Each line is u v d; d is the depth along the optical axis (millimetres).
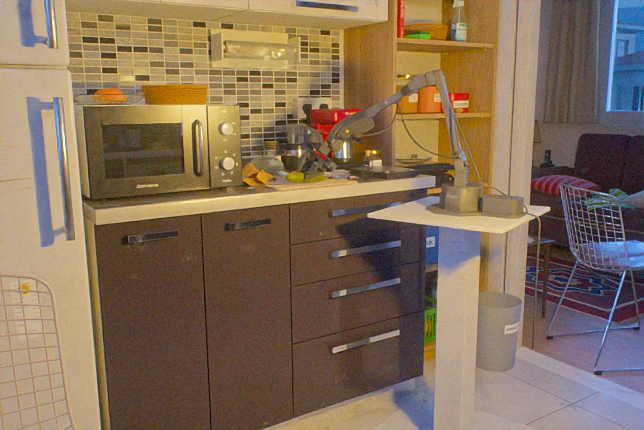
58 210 1474
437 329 1974
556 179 4720
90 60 2069
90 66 2072
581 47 5149
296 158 2412
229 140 1855
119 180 1690
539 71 5636
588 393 2435
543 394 2431
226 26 2319
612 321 3209
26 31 1378
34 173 1432
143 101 2146
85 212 1666
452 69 2882
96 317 1711
